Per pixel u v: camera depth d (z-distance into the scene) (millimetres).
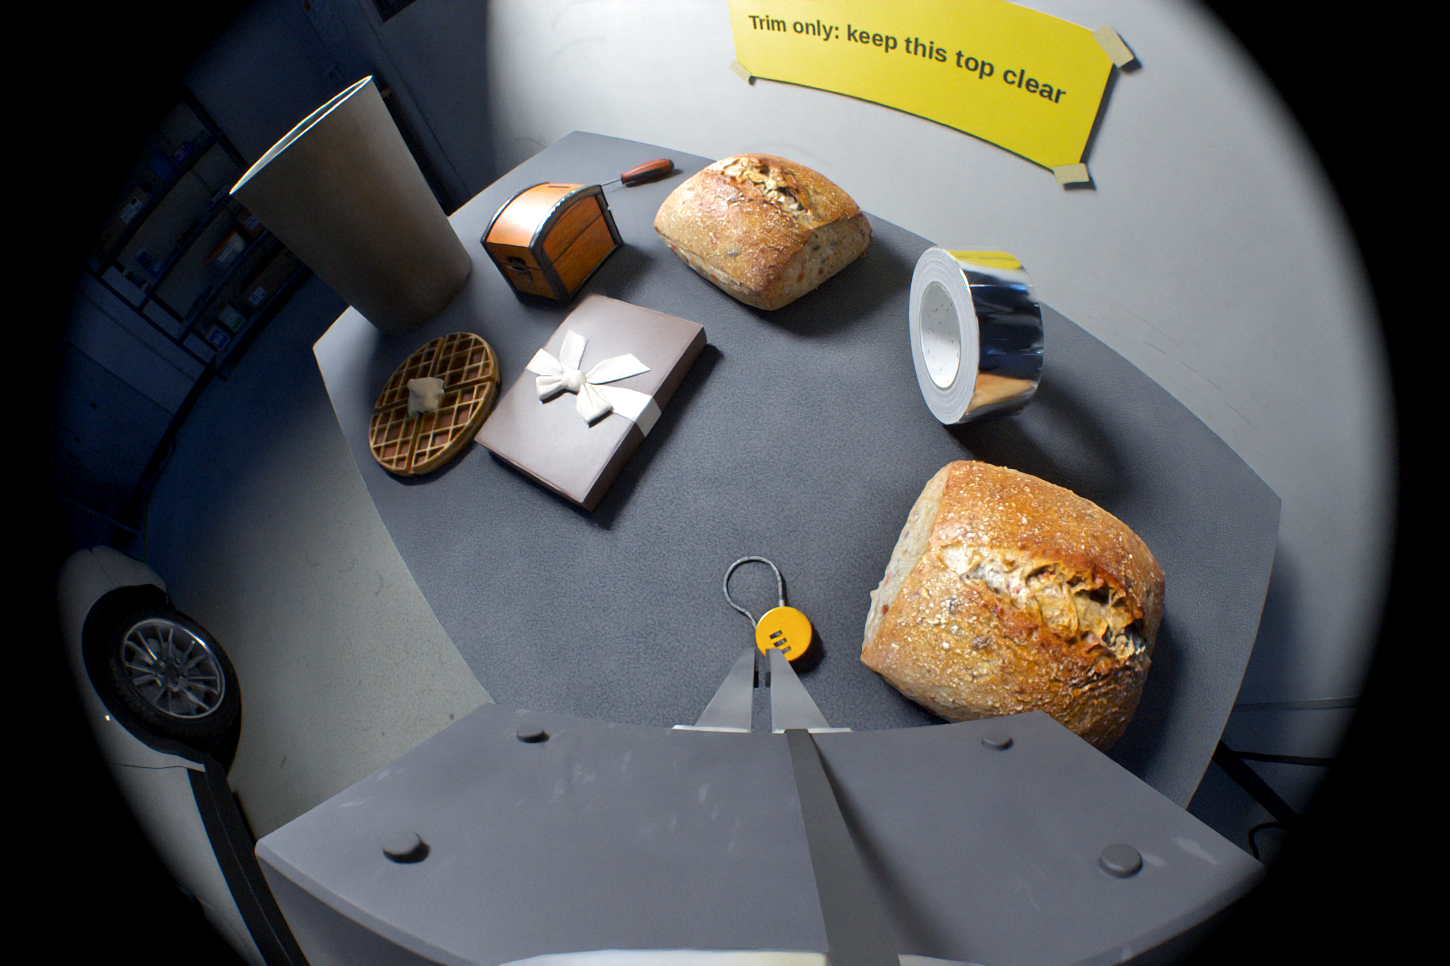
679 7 398
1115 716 178
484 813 54
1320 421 203
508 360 450
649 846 52
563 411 378
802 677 291
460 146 1222
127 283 1268
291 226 295
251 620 1249
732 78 467
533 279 447
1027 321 238
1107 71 191
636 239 501
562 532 360
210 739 838
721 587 325
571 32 527
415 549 376
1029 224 374
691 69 489
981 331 242
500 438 377
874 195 495
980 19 229
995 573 215
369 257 380
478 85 823
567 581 343
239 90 1240
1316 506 240
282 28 1173
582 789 66
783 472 354
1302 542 273
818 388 379
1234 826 522
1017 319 238
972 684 205
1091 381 344
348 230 337
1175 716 218
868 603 305
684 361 389
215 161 1412
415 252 425
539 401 387
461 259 511
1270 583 342
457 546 370
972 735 80
